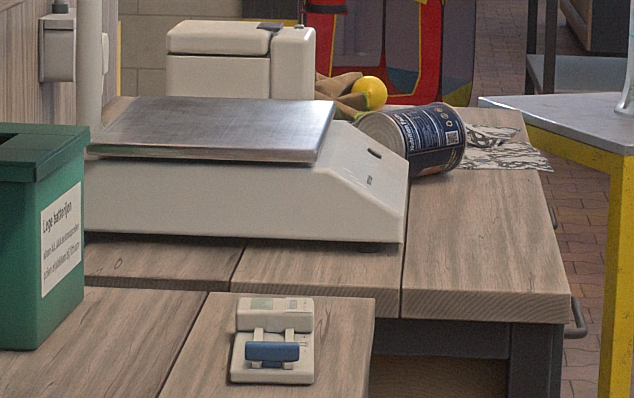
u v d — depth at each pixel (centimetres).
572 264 561.9
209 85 244.9
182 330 151.6
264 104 203.7
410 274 172.3
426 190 211.8
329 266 174.7
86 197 180.2
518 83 953.9
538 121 272.5
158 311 157.3
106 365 141.3
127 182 179.6
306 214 179.0
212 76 244.6
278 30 249.0
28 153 144.1
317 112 199.0
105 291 163.4
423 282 169.4
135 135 182.2
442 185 214.9
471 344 169.6
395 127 211.7
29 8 213.8
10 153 143.9
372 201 178.4
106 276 169.3
